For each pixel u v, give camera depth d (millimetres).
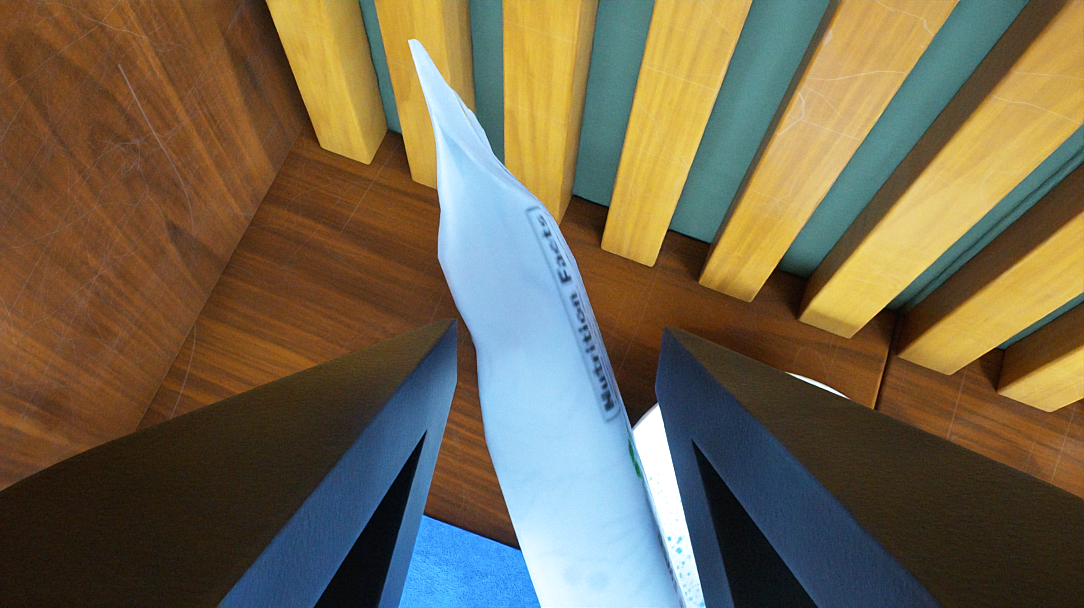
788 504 73
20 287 334
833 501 65
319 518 64
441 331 108
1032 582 52
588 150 471
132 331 423
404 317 489
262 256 498
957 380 489
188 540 53
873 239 395
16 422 361
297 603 61
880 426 79
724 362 99
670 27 320
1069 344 424
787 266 504
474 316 96
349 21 420
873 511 62
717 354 102
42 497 57
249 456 66
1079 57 264
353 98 459
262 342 481
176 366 474
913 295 482
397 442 87
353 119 474
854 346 494
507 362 96
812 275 494
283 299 490
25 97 302
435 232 507
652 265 502
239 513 57
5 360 340
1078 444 479
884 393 485
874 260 410
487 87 452
